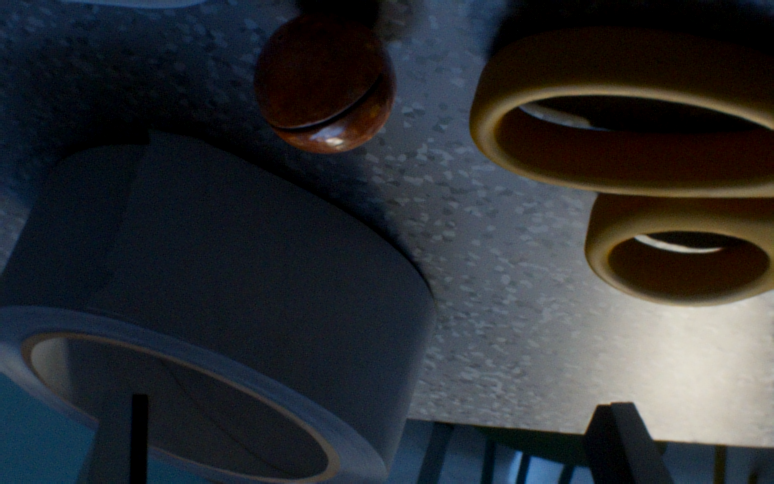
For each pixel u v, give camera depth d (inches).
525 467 118.72
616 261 9.24
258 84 7.95
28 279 10.39
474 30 7.97
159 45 9.26
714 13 7.08
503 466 126.88
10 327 10.88
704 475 112.58
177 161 10.12
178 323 9.63
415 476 139.30
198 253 9.88
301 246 10.34
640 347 11.40
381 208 10.52
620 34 7.31
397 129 9.33
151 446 13.05
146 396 5.59
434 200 10.13
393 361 10.93
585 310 11.06
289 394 10.05
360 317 10.56
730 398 11.81
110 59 9.66
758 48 7.22
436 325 12.34
